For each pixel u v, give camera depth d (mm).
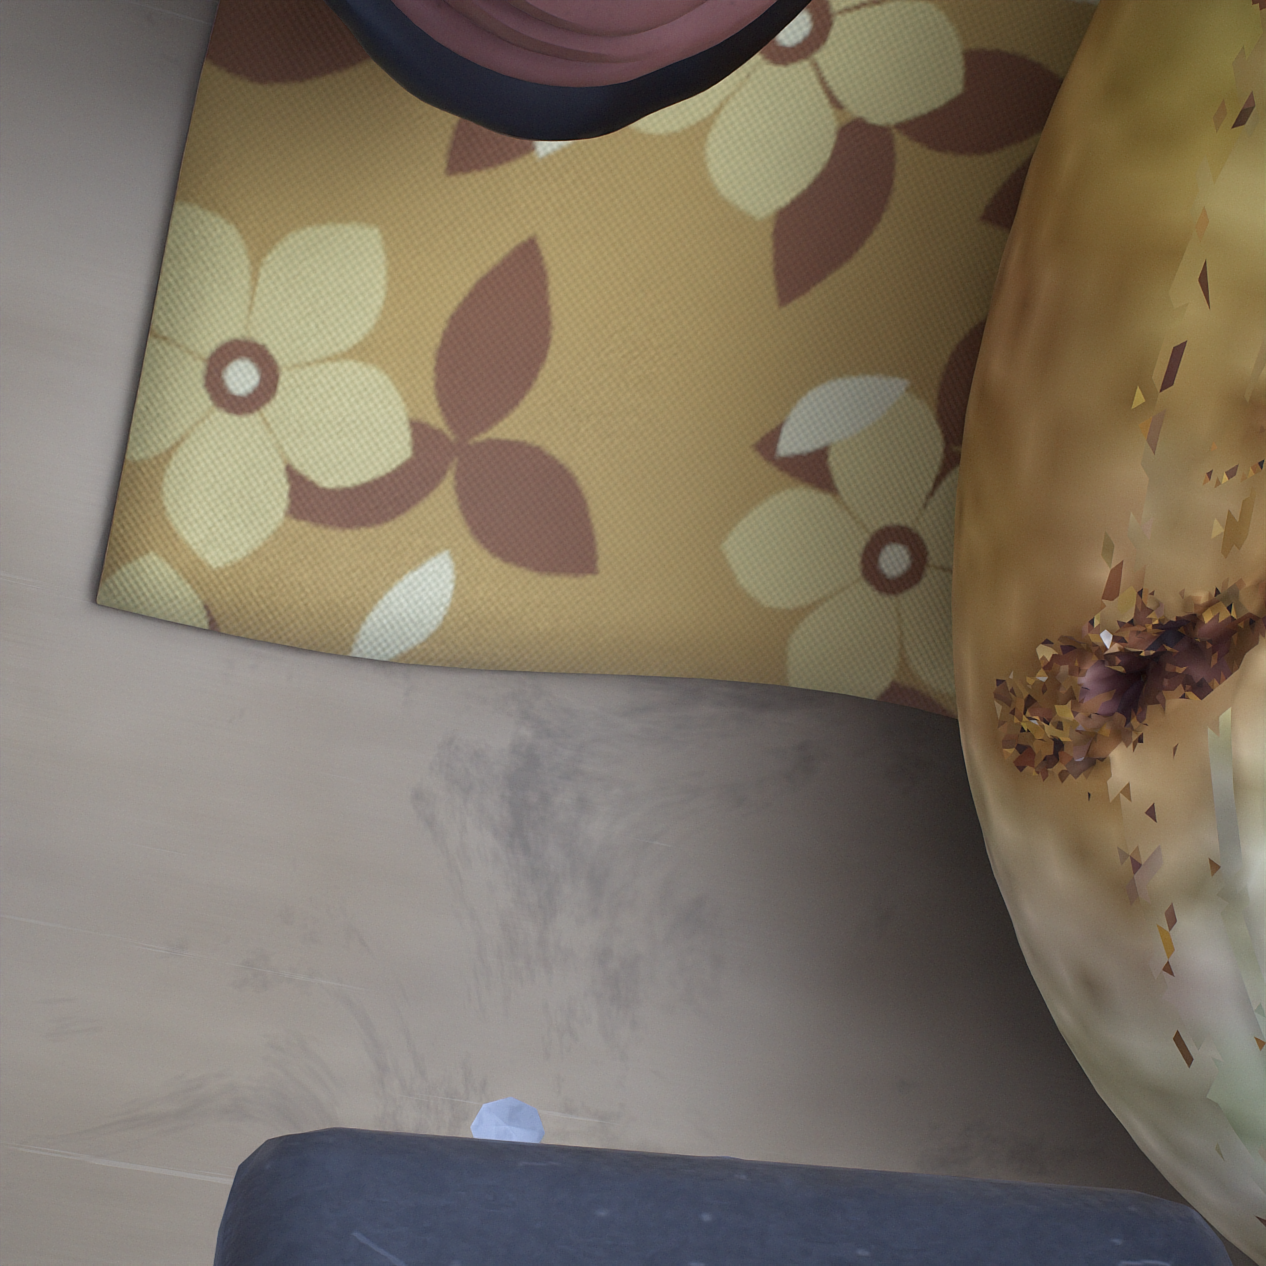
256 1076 412
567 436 393
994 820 392
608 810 412
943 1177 106
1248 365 354
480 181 380
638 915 418
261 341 380
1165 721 367
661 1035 425
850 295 396
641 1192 103
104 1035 405
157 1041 407
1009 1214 104
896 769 421
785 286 394
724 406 397
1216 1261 104
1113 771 372
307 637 393
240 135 371
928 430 405
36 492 380
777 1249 101
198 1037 409
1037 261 371
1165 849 374
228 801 399
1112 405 361
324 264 379
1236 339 354
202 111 369
